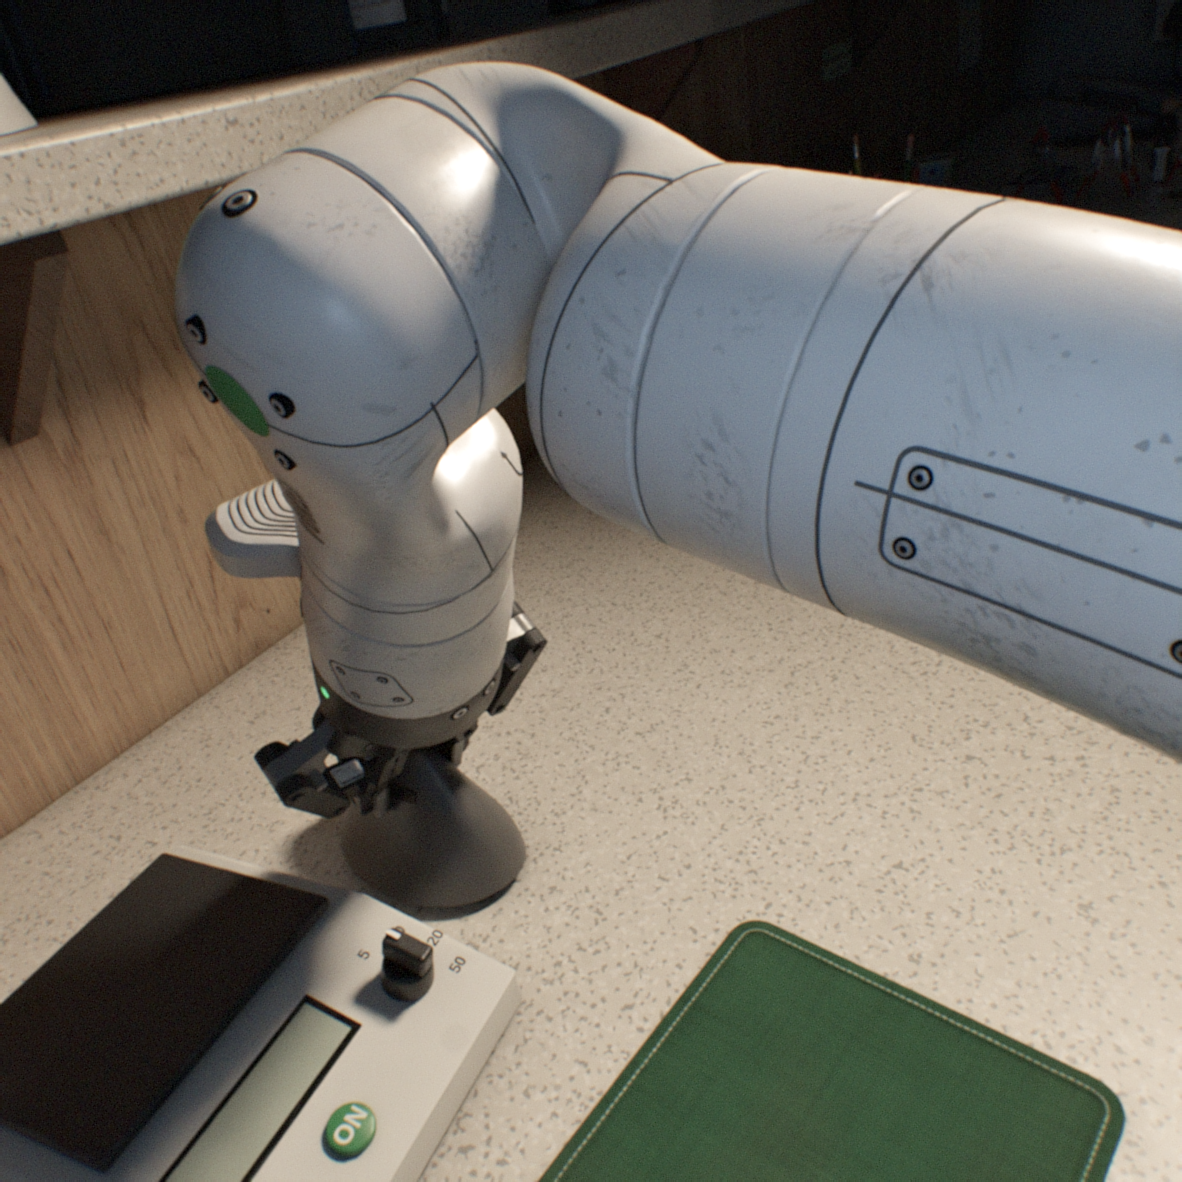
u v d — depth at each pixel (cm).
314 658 37.3
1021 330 13.7
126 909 47.1
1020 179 156.4
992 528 13.8
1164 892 44.7
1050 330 13.5
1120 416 12.8
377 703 36.4
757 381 15.6
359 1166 37.5
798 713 58.9
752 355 15.6
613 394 17.3
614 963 46.0
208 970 43.0
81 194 48.0
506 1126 40.3
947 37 185.1
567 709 63.0
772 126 133.3
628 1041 42.6
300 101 57.3
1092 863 46.6
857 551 15.5
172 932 45.3
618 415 17.4
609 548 80.6
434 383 21.5
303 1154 37.6
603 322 17.2
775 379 15.4
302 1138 38.1
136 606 66.8
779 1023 41.8
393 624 31.8
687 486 17.1
